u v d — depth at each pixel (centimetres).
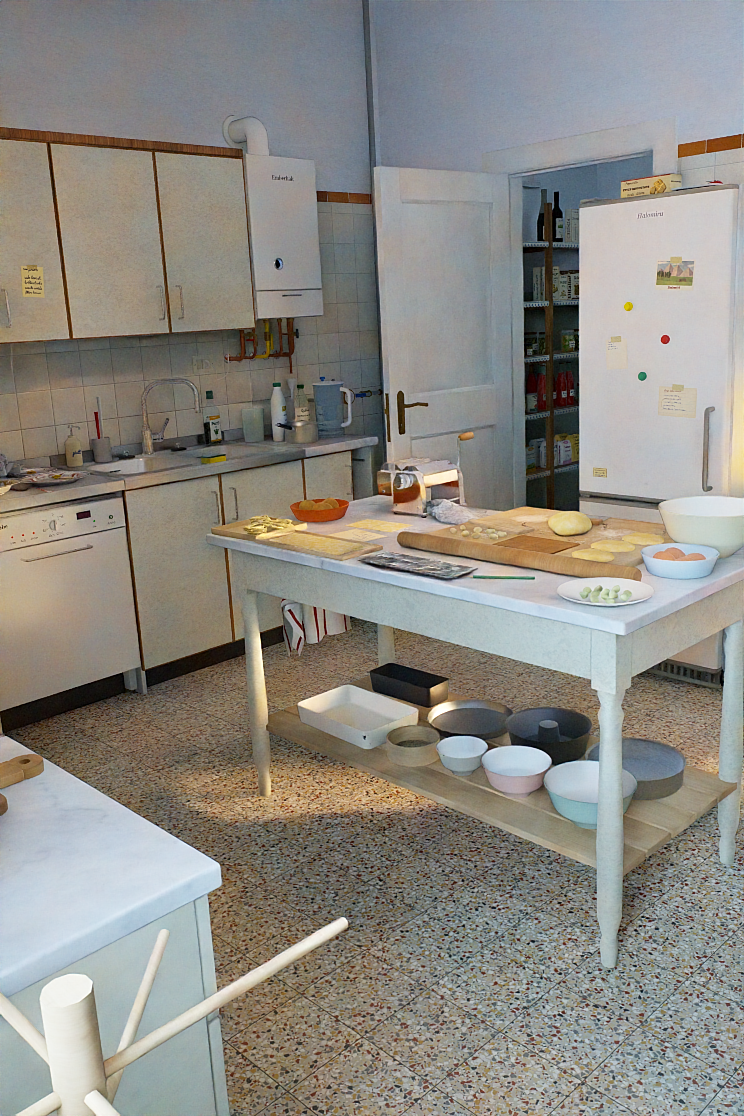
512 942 231.6
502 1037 201.8
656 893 247.8
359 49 505.5
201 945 109.1
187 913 106.9
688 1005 208.1
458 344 464.9
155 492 387.1
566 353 614.8
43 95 395.5
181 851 111.5
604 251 363.1
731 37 384.7
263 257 441.7
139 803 308.1
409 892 253.6
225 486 410.2
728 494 354.3
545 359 600.6
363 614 254.5
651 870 257.8
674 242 343.2
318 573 264.3
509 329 484.3
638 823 234.6
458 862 266.2
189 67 439.3
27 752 139.6
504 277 476.8
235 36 453.6
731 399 346.4
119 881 106.1
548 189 628.2
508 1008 210.0
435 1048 199.7
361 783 313.6
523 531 260.6
